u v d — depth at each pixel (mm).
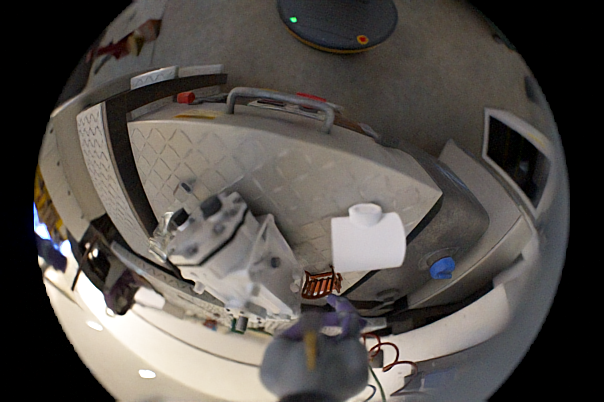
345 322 174
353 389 80
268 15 521
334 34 470
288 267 310
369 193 241
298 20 427
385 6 283
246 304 224
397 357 339
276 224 306
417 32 447
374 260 208
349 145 231
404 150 413
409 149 402
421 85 721
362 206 247
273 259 248
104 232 513
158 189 276
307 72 808
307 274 406
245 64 773
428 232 294
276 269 256
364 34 444
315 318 105
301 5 358
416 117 886
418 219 265
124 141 198
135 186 274
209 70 460
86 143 139
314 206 268
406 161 271
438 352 289
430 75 648
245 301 222
